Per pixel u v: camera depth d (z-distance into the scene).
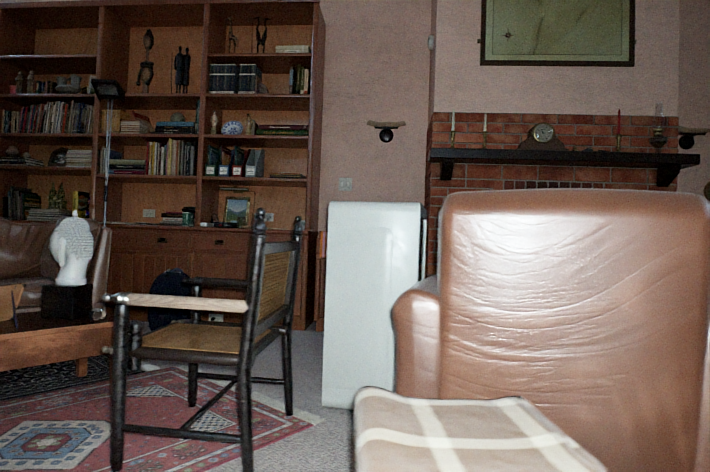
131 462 1.357
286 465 1.391
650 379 0.911
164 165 3.625
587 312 0.945
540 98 3.152
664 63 3.082
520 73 3.166
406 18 3.834
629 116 3.093
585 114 3.124
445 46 3.214
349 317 1.801
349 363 1.798
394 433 0.705
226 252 3.508
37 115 3.732
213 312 3.485
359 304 1.794
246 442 1.260
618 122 3.002
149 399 1.877
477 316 1.015
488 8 3.181
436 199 3.202
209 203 3.750
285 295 1.732
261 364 2.480
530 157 2.959
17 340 1.613
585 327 0.947
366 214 1.798
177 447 1.466
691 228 0.882
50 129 3.720
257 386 2.115
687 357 0.893
